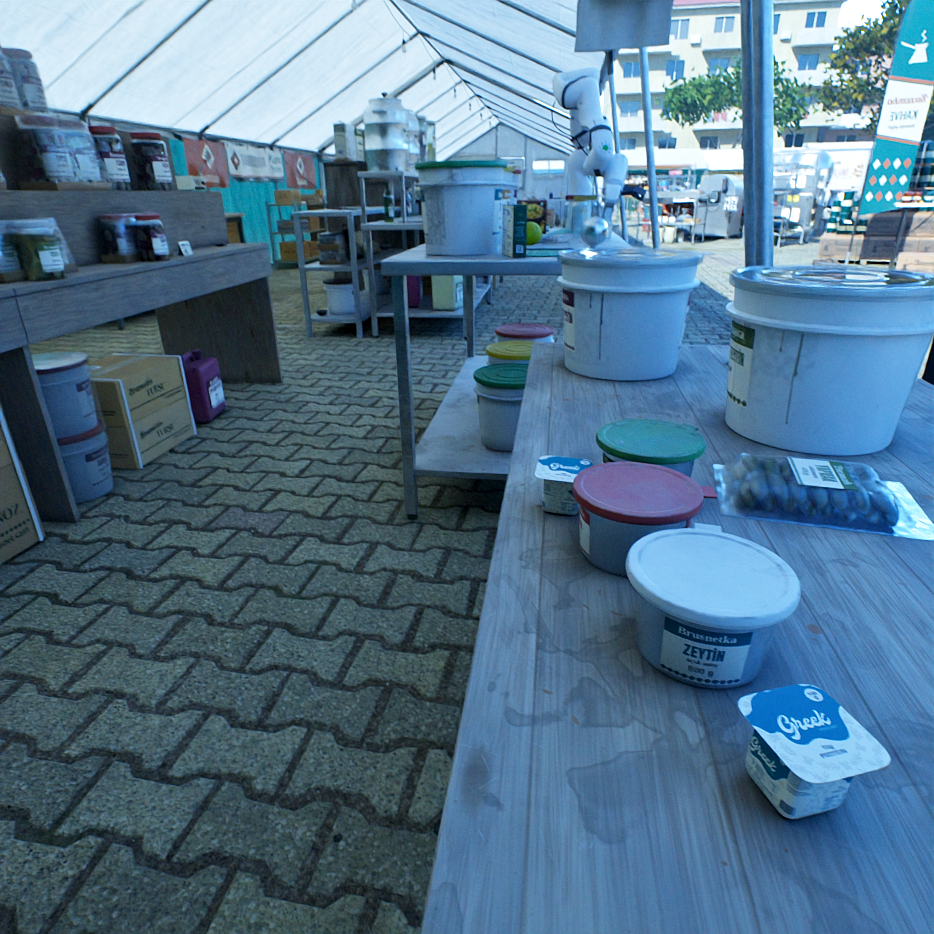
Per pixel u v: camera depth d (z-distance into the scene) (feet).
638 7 5.278
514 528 2.247
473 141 63.998
